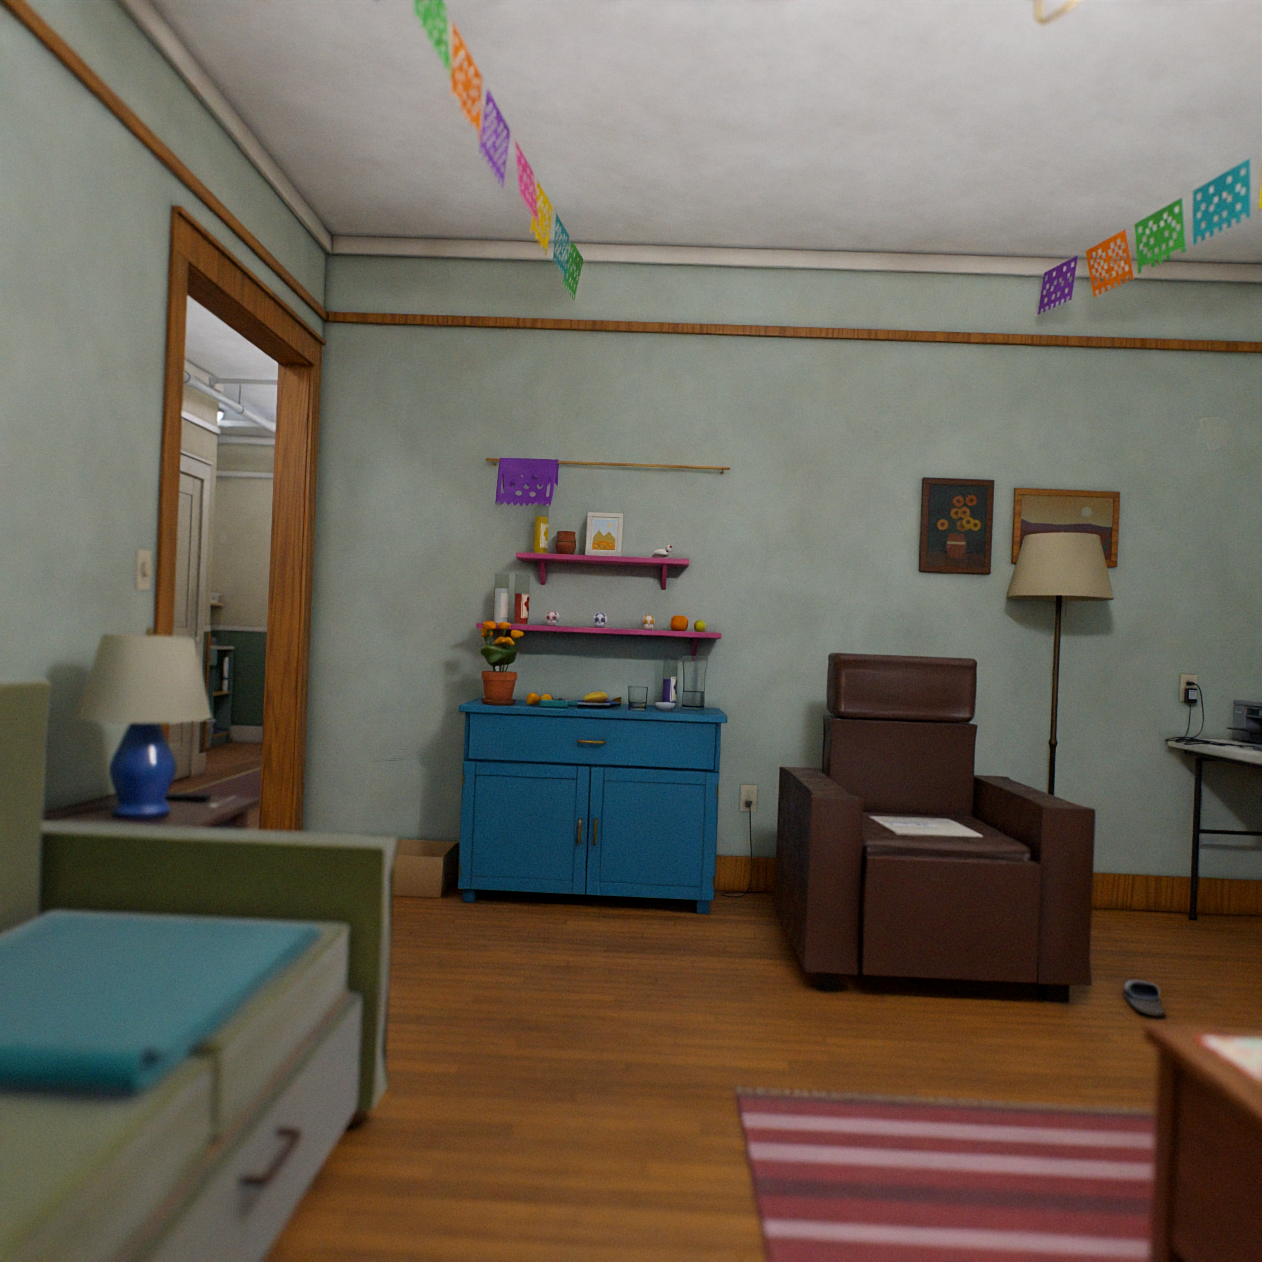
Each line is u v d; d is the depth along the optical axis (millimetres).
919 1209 1826
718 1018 2734
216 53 2891
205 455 6655
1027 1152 2052
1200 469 4122
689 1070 2394
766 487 4167
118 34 2563
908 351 4153
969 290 4148
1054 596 4121
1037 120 3070
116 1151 1121
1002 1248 1716
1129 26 2597
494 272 4198
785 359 4166
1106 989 3107
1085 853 2935
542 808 3773
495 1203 1800
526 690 4190
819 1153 2014
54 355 2348
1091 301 4135
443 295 4203
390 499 4207
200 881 2044
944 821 3346
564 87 2994
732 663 4168
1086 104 2971
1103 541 4114
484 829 3778
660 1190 1865
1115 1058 2571
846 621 4157
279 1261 1610
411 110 3162
